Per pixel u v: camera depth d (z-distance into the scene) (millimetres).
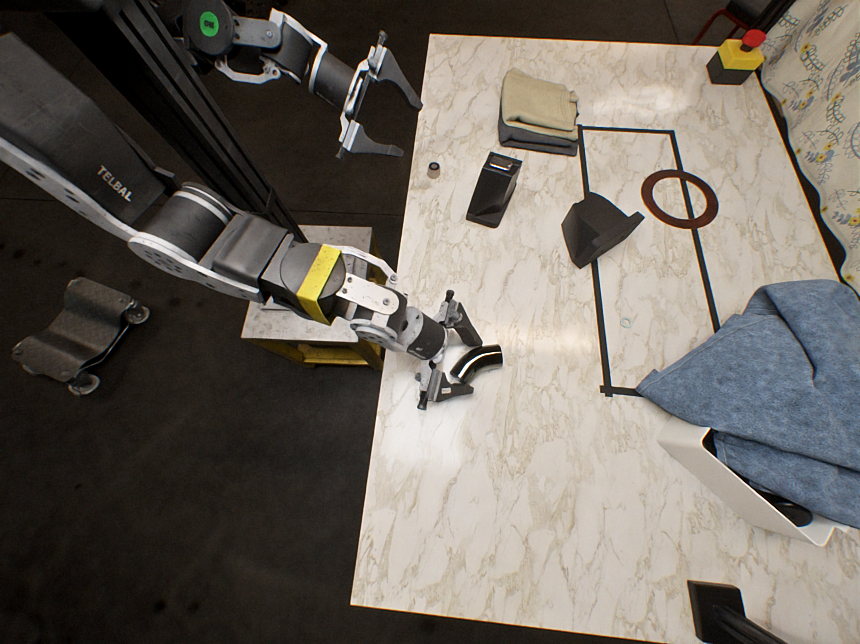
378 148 478
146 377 1234
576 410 467
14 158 210
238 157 459
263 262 295
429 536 414
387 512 424
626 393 474
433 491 432
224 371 1239
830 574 395
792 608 384
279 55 391
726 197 599
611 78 718
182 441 1150
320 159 1615
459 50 759
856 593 388
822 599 386
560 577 397
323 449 1136
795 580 393
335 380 1221
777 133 654
